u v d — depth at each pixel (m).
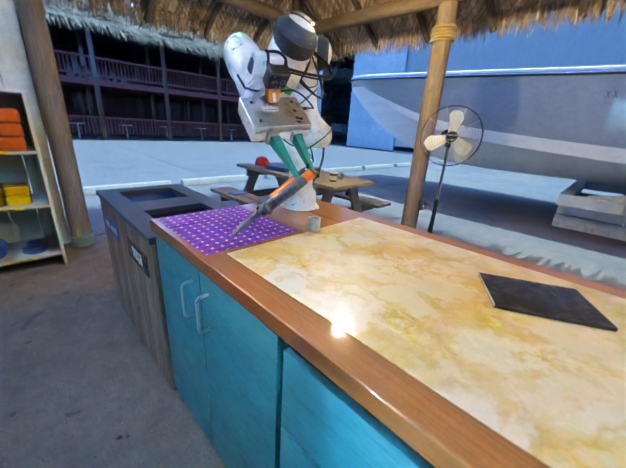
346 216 1.300
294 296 0.661
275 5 3.845
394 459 0.440
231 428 0.928
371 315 0.611
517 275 0.833
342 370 0.476
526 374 0.483
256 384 0.730
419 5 2.802
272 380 0.665
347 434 0.510
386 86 5.634
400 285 0.738
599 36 12.314
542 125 3.964
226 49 0.648
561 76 3.698
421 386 0.450
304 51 0.637
